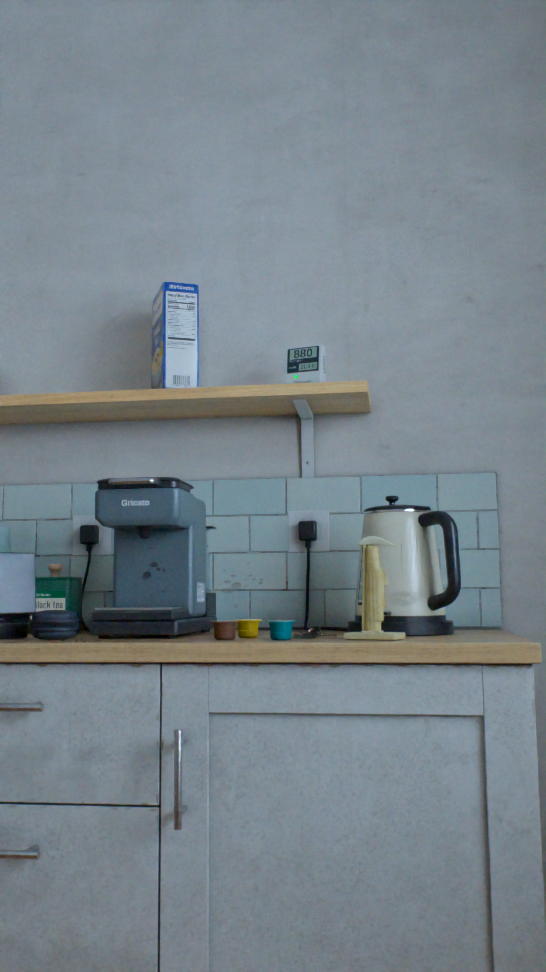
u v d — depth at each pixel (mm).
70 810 1353
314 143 1933
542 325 1821
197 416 1876
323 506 1833
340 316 1882
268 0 1986
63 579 1713
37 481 1934
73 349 1957
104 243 1975
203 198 1955
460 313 1847
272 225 1926
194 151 1970
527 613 1761
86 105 2019
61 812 1354
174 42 2006
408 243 1879
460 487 1799
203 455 1889
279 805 1319
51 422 1928
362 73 1936
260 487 1856
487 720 1284
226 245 1935
